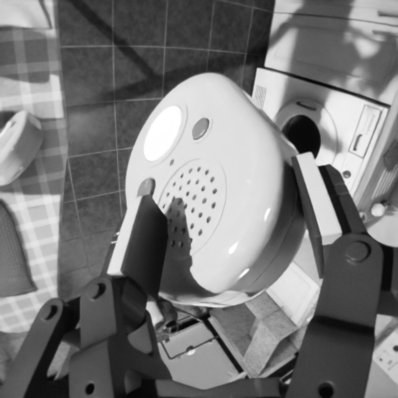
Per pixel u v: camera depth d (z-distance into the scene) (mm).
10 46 311
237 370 2456
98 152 1355
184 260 103
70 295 1771
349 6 968
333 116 1201
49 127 399
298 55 1267
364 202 1207
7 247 460
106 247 1715
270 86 1490
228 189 97
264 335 2036
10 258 474
